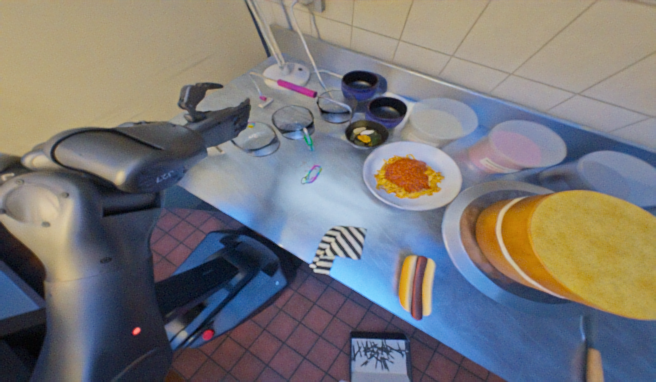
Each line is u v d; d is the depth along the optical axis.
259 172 0.491
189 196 0.925
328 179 0.484
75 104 0.434
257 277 0.834
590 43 0.324
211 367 0.983
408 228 0.434
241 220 0.439
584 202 0.246
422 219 0.443
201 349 1.013
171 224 1.288
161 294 0.491
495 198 0.346
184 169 0.243
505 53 0.392
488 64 0.425
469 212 0.335
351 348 0.961
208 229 1.276
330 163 0.504
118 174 0.182
